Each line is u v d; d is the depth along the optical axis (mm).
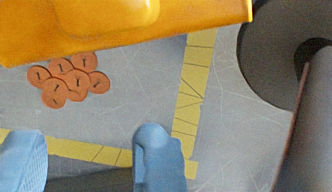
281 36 290
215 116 344
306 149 150
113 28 197
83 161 384
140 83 336
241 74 322
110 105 350
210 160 368
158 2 199
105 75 334
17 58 223
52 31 213
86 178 383
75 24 198
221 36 308
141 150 247
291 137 165
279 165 162
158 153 242
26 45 219
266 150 356
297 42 289
